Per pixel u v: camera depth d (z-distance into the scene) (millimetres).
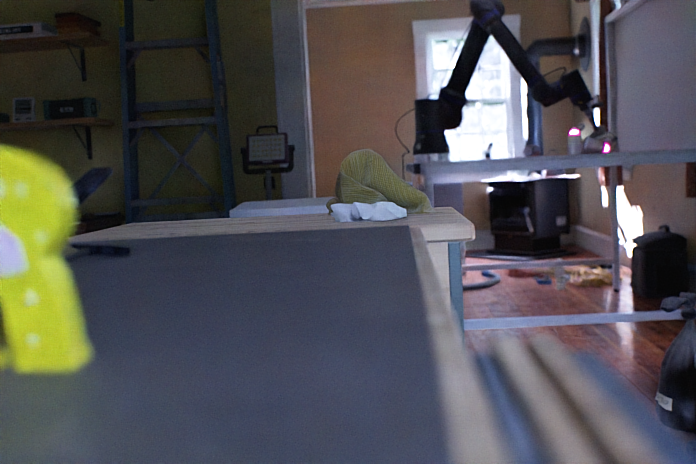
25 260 360
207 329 444
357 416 276
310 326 437
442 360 363
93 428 277
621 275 5963
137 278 685
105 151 3313
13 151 365
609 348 3765
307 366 349
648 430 268
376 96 8191
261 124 3269
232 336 422
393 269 654
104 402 309
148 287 626
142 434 268
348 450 243
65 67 3293
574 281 5808
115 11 3263
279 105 3233
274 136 3183
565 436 257
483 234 8226
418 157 4207
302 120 3239
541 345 381
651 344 3794
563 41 7396
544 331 4212
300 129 3242
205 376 341
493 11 4172
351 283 589
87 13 3270
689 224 4978
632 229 6223
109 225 3163
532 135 7518
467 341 4083
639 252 5015
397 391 303
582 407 286
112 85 3289
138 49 3152
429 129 4332
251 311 494
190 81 3270
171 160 3301
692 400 2563
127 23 3173
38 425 283
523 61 4128
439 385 308
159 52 3267
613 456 240
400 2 8100
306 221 1361
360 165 1459
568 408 301
